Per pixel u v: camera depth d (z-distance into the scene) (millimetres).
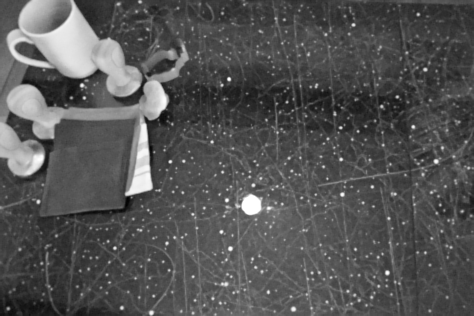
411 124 527
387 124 530
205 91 574
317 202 494
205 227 492
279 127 541
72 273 481
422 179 495
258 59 590
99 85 594
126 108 567
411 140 518
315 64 579
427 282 445
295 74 574
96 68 601
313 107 549
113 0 665
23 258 493
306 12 620
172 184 519
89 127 553
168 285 467
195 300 457
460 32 583
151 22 637
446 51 571
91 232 500
